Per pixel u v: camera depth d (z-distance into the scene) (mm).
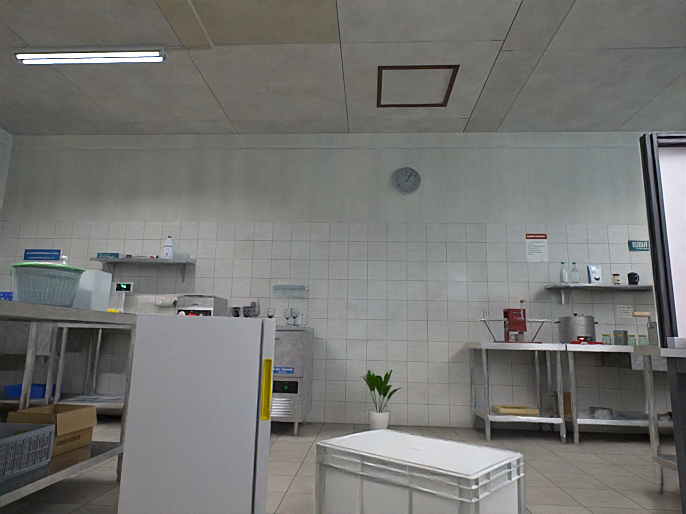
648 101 4195
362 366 4523
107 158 5108
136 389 1442
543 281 4560
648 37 3330
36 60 3679
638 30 3259
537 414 3944
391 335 4560
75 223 4991
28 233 5005
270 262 4773
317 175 4914
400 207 4791
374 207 4809
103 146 5120
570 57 3582
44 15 3249
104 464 2829
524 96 4160
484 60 3646
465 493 1270
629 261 4542
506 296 4557
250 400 1550
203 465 1470
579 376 4378
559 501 2352
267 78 3970
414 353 4514
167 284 4801
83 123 4898
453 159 4849
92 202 5023
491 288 4580
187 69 3864
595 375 4370
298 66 3785
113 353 4705
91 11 3198
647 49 3464
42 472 1964
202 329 1536
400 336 4552
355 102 4334
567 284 4306
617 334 4278
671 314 1543
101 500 2212
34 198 5076
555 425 4313
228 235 4856
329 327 4613
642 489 2584
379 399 4456
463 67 3745
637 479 2778
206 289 4765
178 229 4903
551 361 4419
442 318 4558
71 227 4986
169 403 1467
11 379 4724
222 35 3419
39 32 3434
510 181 4766
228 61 3739
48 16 3259
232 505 1479
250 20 3251
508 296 4556
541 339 4461
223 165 5004
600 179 4710
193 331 1526
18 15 3256
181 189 4984
